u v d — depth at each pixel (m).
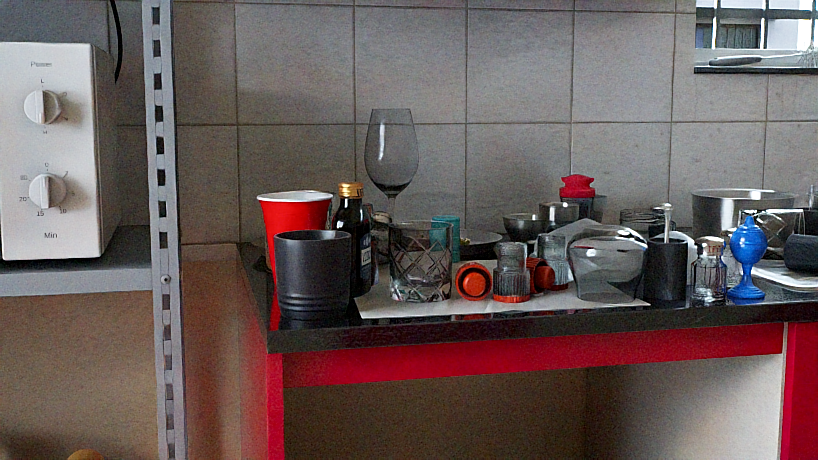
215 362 1.637
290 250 1.037
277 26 1.580
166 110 1.124
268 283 1.259
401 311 1.090
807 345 1.181
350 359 1.067
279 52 1.586
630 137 1.754
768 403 1.230
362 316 1.065
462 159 1.685
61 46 1.096
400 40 1.630
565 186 1.582
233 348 1.641
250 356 1.298
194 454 1.650
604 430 1.726
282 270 1.050
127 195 1.560
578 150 1.734
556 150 1.724
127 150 1.551
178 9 1.540
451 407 1.749
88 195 1.125
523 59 1.686
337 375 1.066
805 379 1.187
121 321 1.590
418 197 1.676
